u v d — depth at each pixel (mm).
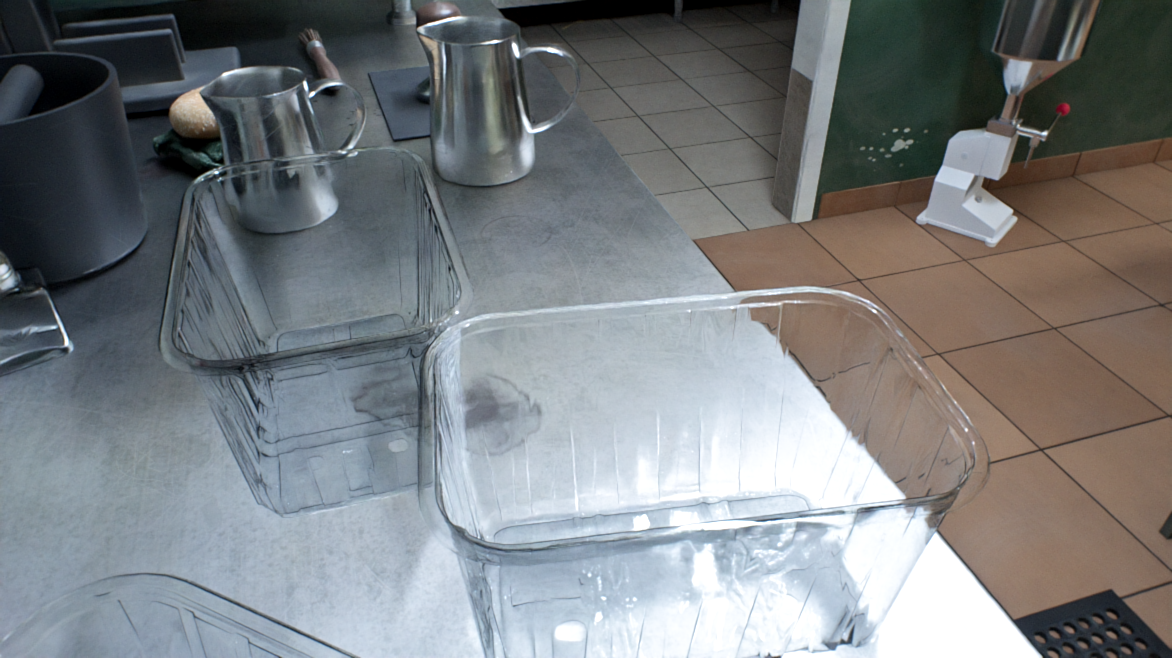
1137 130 2667
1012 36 2032
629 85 3371
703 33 3913
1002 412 1783
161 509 395
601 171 685
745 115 3110
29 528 386
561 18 4118
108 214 549
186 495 402
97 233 547
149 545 378
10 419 446
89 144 519
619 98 3255
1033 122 2515
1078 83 2482
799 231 2410
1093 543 1500
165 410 451
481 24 663
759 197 2581
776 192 2500
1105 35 2410
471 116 633
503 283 550
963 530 1525
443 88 630
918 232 2402
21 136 485
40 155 497
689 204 2546
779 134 2967
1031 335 2001
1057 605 1396
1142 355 1937
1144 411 1781
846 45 2170
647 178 2690
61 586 360
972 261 2273
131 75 788
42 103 592
